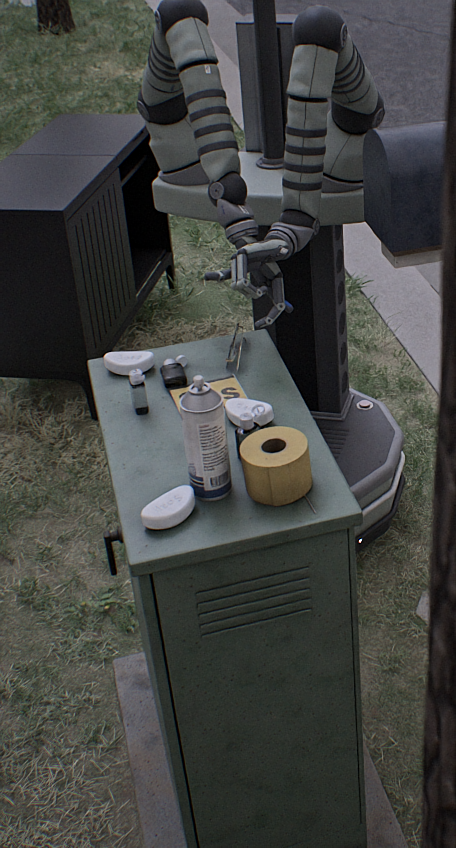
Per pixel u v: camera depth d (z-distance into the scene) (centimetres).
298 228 206.0
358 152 241.1
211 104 205.9
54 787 226.7
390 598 277.6
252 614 168.2
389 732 239.0
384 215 208.4
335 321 290.3
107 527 305.3
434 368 377.8
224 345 212.4
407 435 341.0
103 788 226.5
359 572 286.7
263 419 184.2
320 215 245.3
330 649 177.9
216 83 206.9
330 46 200.2
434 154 203.3
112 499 315.1
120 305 370.8
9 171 349.4
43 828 217.6
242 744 181.5
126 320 377.5
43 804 222.9
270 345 212.1
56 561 289.9
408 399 362.8
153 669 171.9
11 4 975.8
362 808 200.1
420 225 207.5
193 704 173.5
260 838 194.5
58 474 328.4
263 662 174.3
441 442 72.8
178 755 178.0
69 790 226.1
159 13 209.6
